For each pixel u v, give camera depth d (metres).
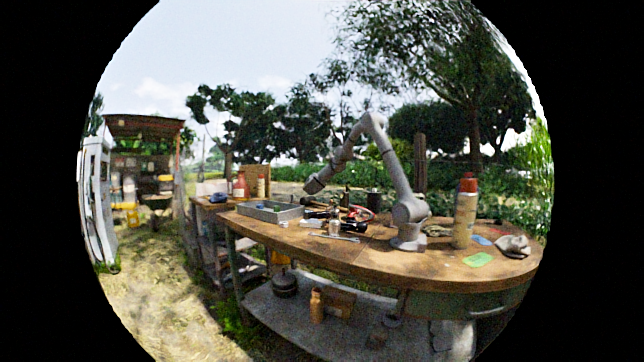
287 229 0.580
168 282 0.976
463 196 0.339
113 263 0.585
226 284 1.066
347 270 0.350
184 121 3.825
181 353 0.329
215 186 1.436
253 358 0.530
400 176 0.440
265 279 1.411
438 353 0.287
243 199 1.172
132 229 1.737
